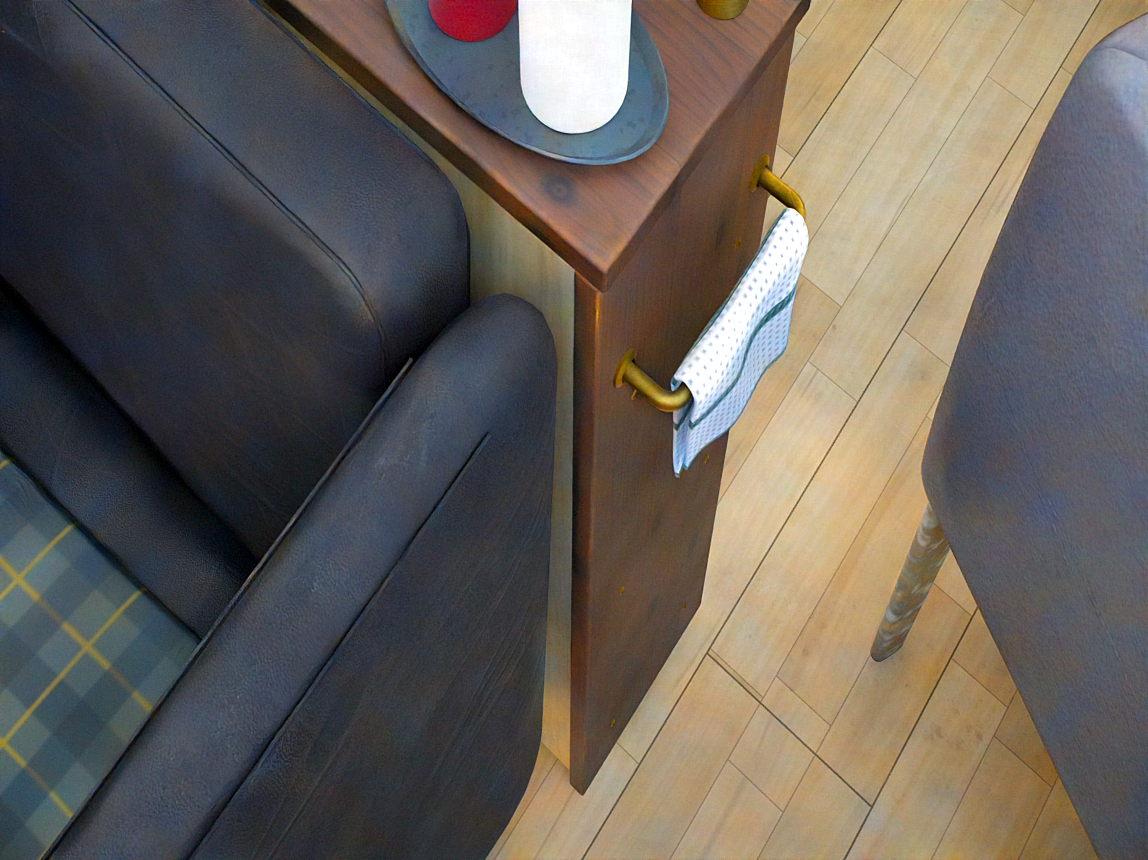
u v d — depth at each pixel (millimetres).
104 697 936
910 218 1654
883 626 1383
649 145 768
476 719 884
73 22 782
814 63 1744
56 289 1028
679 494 1150
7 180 976
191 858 636
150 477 1031
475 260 851
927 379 1568
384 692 722
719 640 1442
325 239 721
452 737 857
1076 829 1371
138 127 776
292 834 703
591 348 811
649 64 797
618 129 781
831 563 1478
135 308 929
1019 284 938
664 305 883
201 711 645
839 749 1399
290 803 684
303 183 727
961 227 1650
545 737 1346
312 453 848
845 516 1500
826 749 1398
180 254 829
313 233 723
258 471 923
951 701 1420
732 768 1389
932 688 1425
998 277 962
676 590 1314
